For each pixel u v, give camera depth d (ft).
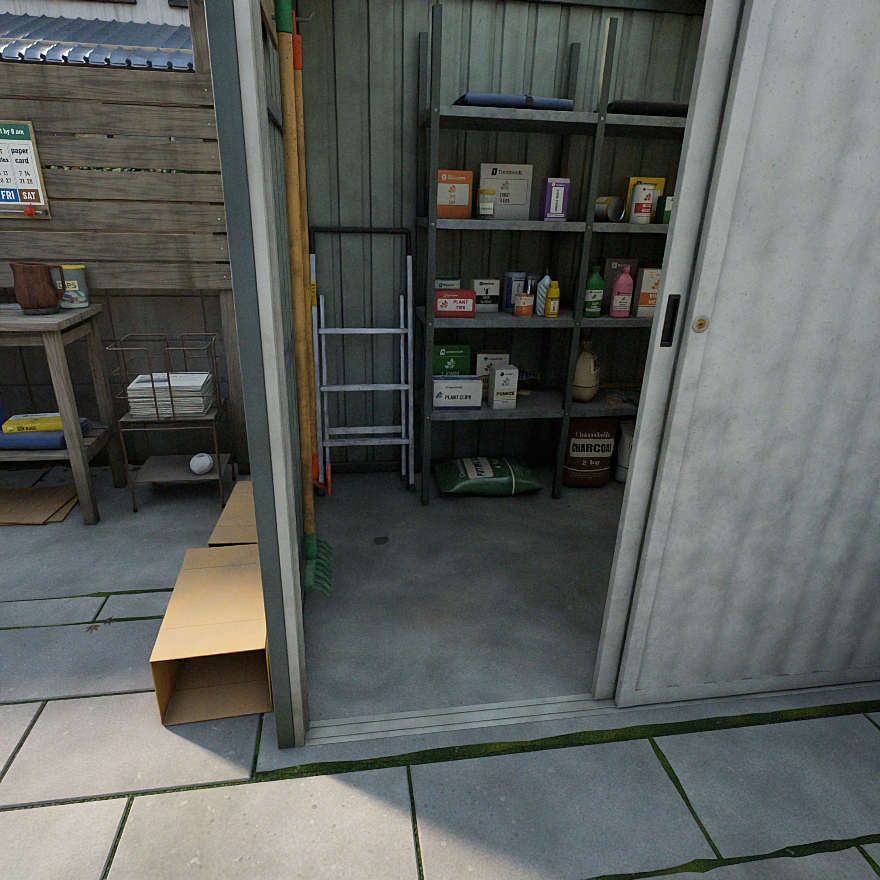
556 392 8.762
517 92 7.546
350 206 7.758
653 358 3.875
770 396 4.004
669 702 5.014
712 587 4.577
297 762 4.391
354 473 9.146
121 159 7.176
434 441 9.213
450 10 7.104
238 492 7.220
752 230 3.547
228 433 8.511
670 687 4.924
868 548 4.671
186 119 7.121
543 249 8.377
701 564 4.490
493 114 6.496
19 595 6.145
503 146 7.761
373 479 8.963
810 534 4.522
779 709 4.980
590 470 8.676
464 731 4.689
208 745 4.511
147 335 7.848
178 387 7.433
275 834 3.890
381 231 7.867
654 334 3.836
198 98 7.059
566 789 4.245
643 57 7.611
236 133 2.919
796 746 4.636
